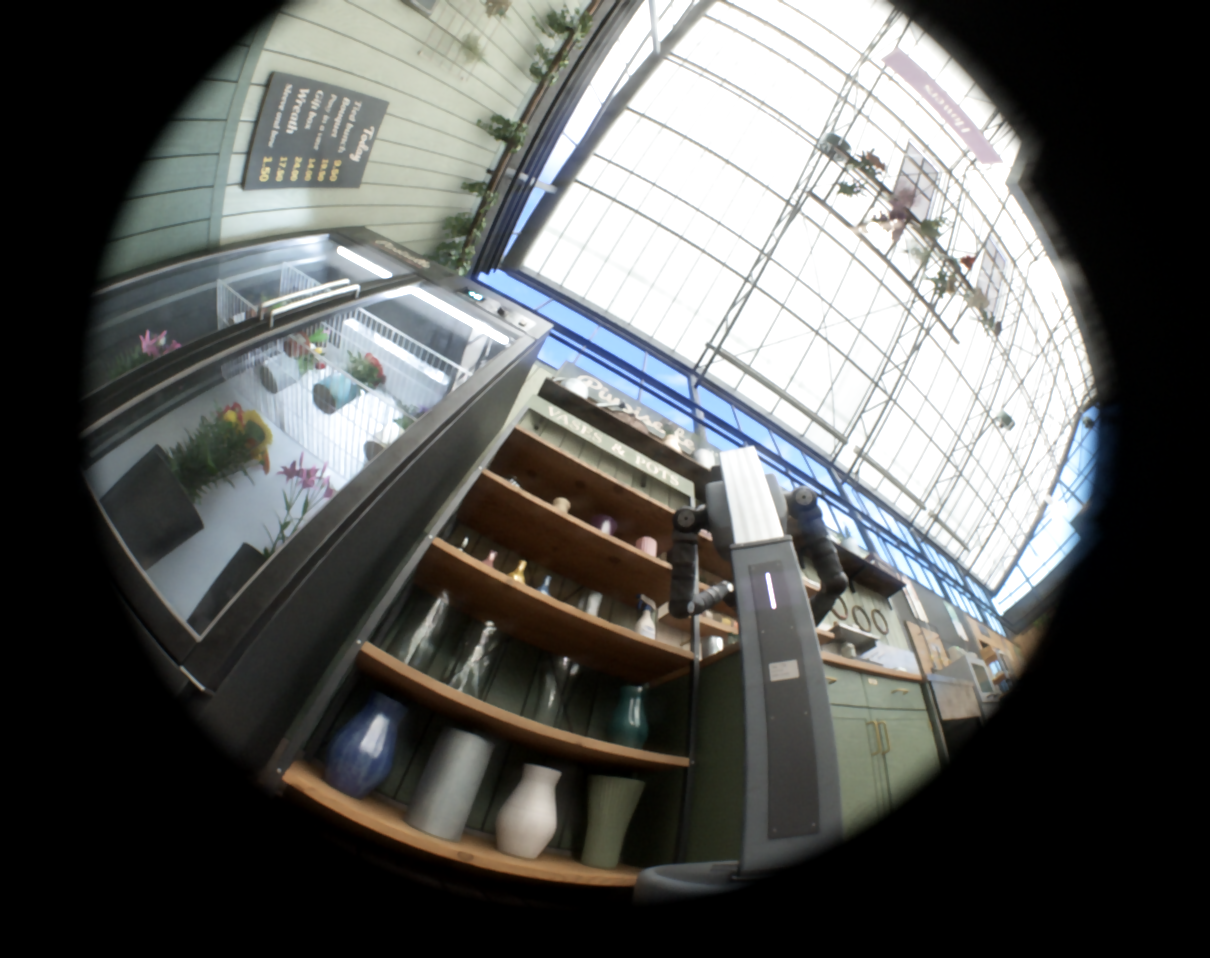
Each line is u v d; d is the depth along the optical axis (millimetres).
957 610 3381
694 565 993
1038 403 4867
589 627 1006
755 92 4171
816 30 3463
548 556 1419
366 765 463
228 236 918
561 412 1830
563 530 1323
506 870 329
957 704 869
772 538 681
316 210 1319
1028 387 4817
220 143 632
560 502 1530
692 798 595
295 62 664
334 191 1350
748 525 758
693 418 3345
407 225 2116
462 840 427
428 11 925
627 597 1462
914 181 4300
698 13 3654
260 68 558
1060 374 4673
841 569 793
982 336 4707
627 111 4335
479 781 555
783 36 3801
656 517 1649
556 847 572
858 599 2398
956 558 5523
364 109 1138
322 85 845
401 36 970
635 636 1009
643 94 4281
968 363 4828
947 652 2310
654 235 4715
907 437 5131
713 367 5026
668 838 546
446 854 321
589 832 549
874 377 4932
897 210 1230
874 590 2608
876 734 668
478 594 1039
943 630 2668
